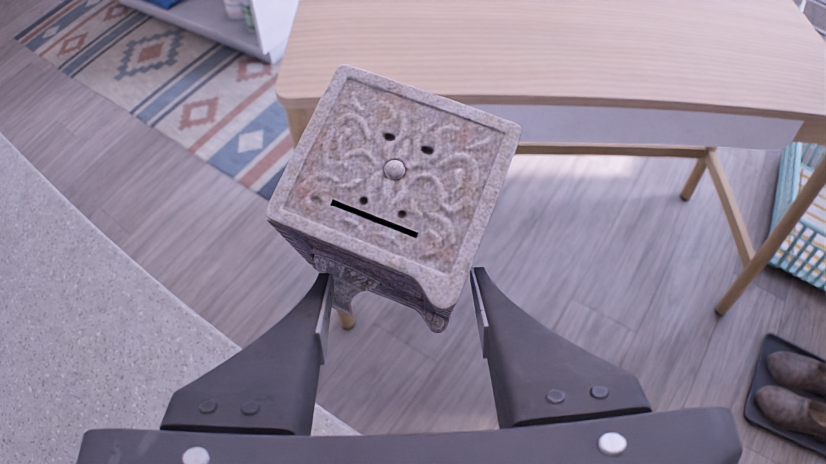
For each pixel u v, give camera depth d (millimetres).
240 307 1438
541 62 838
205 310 1431
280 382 135
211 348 393
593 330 1399
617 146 1463
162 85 1969
